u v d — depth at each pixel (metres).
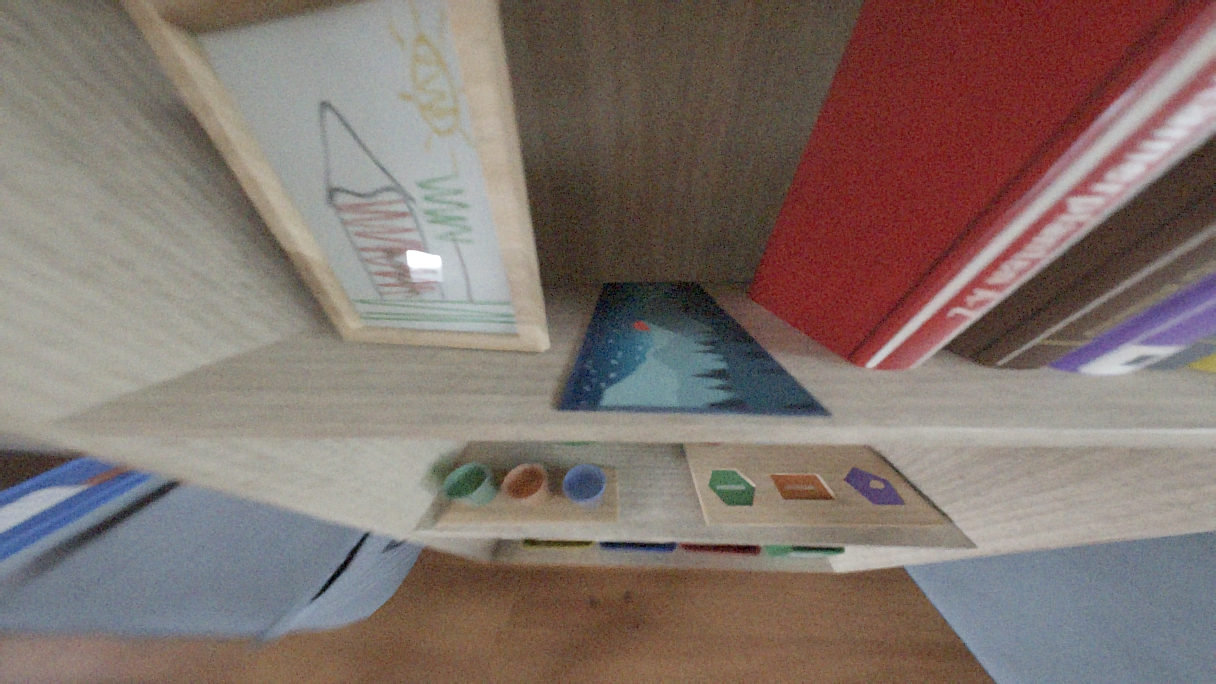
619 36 0.187
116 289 0.134
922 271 0.110
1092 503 0.219
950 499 0.315
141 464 0.141
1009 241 0.089
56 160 0.120
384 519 0.284
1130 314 0.108
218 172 0.169
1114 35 0.067
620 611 0.490
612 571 0.545
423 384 0.137
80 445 0.125
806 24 0.180
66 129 0.123
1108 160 0.072
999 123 0.087
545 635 0.464
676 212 0.270
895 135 0.120
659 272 0.321
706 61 0.194
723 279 0.325
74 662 0.449
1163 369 0.131
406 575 0.548
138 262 0.141
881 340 0.128
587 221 0.279
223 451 0.170
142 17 0.102
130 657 0.453
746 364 0.143
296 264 0.155
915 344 0.123
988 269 0.096
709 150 0.232
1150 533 0.195
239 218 0.178
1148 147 0.069
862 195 0.137
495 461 0.410
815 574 0.532
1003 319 0.131
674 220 0.276
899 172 0.118
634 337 0.178
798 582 0.521
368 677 0.426
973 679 0.409
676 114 0.216
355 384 0.139
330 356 0.169
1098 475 0.217
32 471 0.813
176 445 0.152
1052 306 0.116
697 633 0.461
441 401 0.124
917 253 0.111
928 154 0.107
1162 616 0.230
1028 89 0.081
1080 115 0.072
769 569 0.492
